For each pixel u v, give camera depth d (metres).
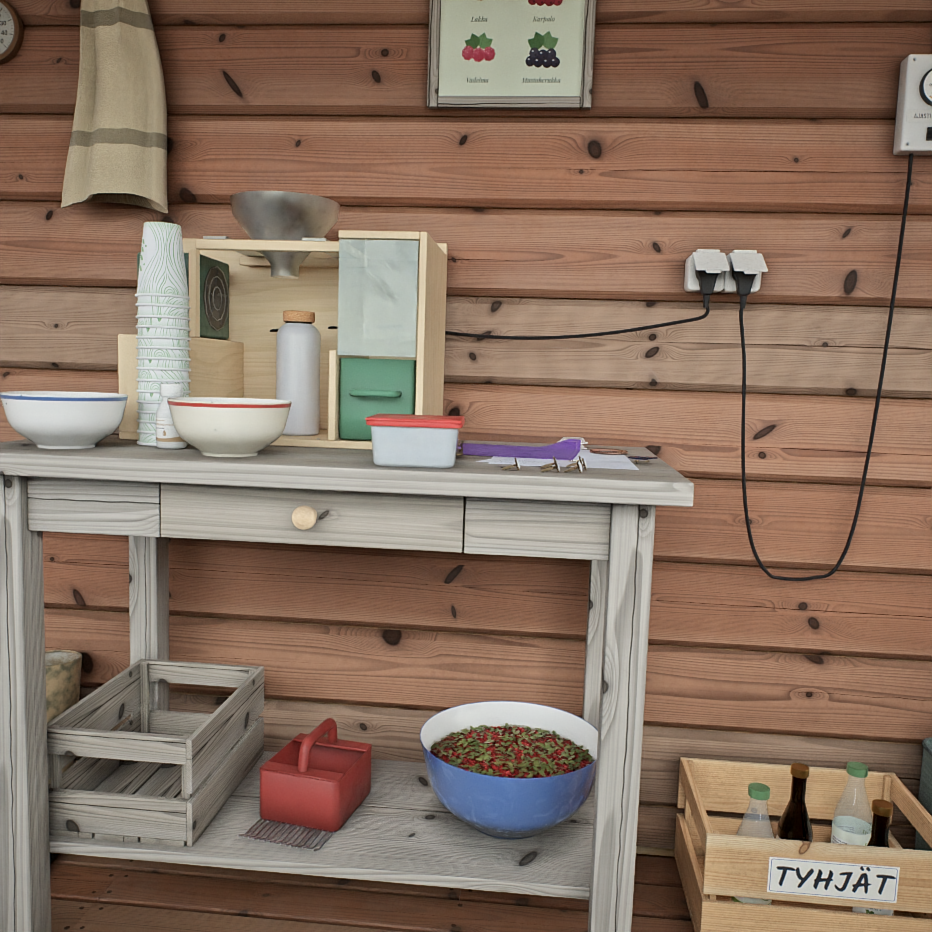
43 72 1.660
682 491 1.061
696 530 1.635
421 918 1.468
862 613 1.622
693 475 1.635
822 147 1.540
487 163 1.599
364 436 1.375
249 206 1.394
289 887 1.543
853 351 1.573
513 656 1.696
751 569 1.643
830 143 1.538
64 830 1.319
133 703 1.586
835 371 1.580
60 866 1.584
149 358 1.293
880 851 1.359
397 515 1.156
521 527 1.143
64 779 1.364
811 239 1.559
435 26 1.562
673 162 1.567
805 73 1.530
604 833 1.160
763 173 1.555
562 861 1.296
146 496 1.189
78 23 1.655
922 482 1.590
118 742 1.293
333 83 1.610
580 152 1.581
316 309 1.602
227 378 1.547
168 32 1.629
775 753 1.667
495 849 1.322
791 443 1.601
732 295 1.585
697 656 1.662
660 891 1.568
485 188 1.604
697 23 1.556
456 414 1.655
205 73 1.631
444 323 1.579
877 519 1.601
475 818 1.299
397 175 1.617
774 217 1.565
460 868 1.268
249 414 1.148
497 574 1.681
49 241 1.695
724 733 1.683
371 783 1.521
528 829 1.298
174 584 1.747
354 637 1.723
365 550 1.710
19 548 1.197
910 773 1.646
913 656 1.627
